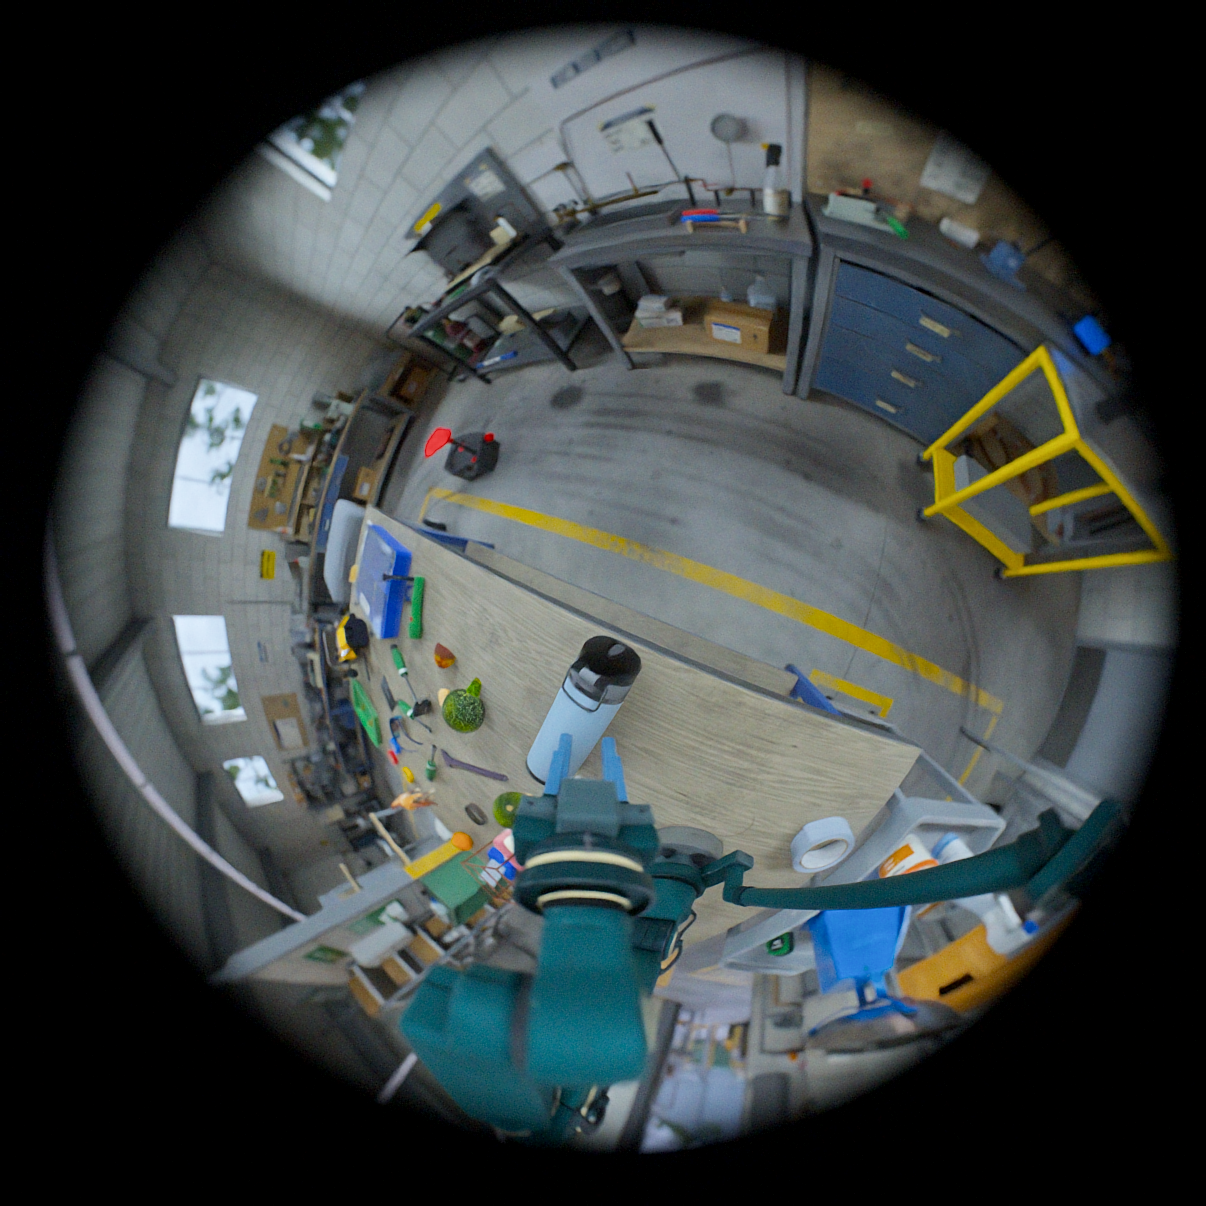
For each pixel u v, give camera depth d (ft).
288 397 3.021
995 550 1.089
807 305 2.024
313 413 4.367
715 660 2.904
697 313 3.074
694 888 0.719
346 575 2.948
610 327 3.075
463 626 1.695
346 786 7.733
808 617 3.066
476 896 3.748
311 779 5.797
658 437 3.937
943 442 1.373
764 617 3.310
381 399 5.640
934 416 1.299
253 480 3.064
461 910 2.992
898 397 1.587
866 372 1.657
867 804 0.684
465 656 1.685
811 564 3.072
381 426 7.525
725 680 1.094
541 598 1.456
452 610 1.748
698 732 1.115
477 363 5.455
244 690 3.366
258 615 4.336
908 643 2.329
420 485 6.574
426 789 2.077
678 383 3.814
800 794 0.877
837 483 2.883
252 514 3.416
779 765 0.949
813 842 0.677
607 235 1.290
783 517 3.233
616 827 0.342
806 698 2.078
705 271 2.379
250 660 3.868
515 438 5.089
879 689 2.496
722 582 3.546
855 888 0.176
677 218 0.955
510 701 1.522
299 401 3.540
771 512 3.299
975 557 1.626
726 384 3.500
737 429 3.465
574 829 0.337
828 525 2.967
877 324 0.914
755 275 2.031
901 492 2.387
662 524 3.885
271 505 4.148
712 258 2.003
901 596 2.435
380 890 1.491
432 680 1.863
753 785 0.984
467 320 4.781
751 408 3.363
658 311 3.015
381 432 7.670
